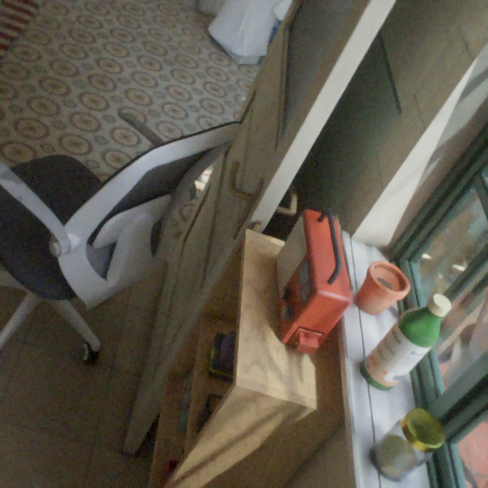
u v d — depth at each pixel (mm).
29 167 2089
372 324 1259
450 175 1302
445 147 1277
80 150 3031
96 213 1626
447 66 1260
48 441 1998
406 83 1425
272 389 1155
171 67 3915
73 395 2140
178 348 1743
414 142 1288
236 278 1520
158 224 2030
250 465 1291
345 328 1219
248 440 1235
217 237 1809
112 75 3591
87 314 2391
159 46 4038
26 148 2891
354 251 1404
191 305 1791
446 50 1288
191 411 1390
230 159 2107
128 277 1901
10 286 2198
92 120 3230
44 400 2087
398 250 1411
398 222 1400
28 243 1867
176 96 3705
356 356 1178
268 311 1289
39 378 2134
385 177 1366
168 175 1872
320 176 1784
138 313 2490
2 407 2015
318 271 1188
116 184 1543
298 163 1345
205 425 1231
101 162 3031
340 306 1176
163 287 2597
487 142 1232
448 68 1253
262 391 1143
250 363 1177
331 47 1281
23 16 3632
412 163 1304
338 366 1260
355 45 1179
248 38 4209
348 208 1508
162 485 1512
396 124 1403
